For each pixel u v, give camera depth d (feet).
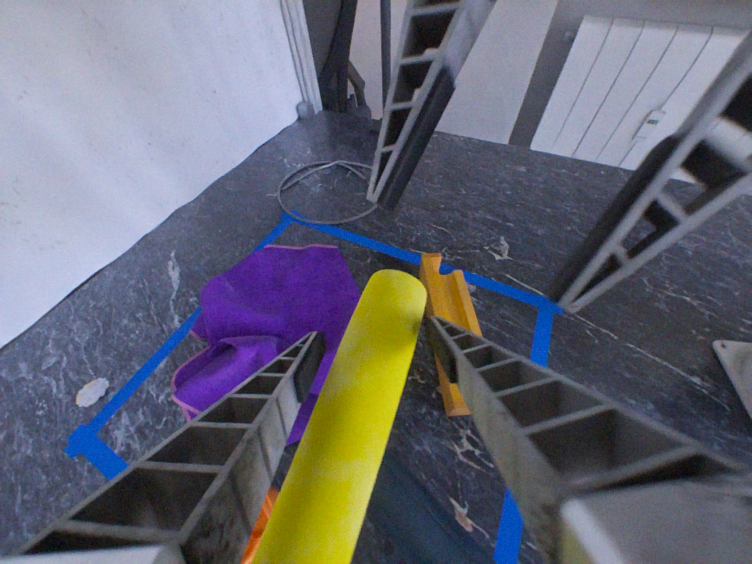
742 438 0.814
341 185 1.632
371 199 0.220
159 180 1.438
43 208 1.080
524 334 1.043
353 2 2.197
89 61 1.051
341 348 0.286
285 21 1.753
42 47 0.946
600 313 1.079
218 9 1.400
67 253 1.205
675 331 1.021
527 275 1.199
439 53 0.184
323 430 0.231
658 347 0.989
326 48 2.320
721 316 1.046
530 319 1.078
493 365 0.192
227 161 1.741
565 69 2.841
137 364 1.040
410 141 0.203
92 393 0.969
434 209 1.473
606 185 1.530
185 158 1.511
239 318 1.046
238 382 0.935
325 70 2.385
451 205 1.486
